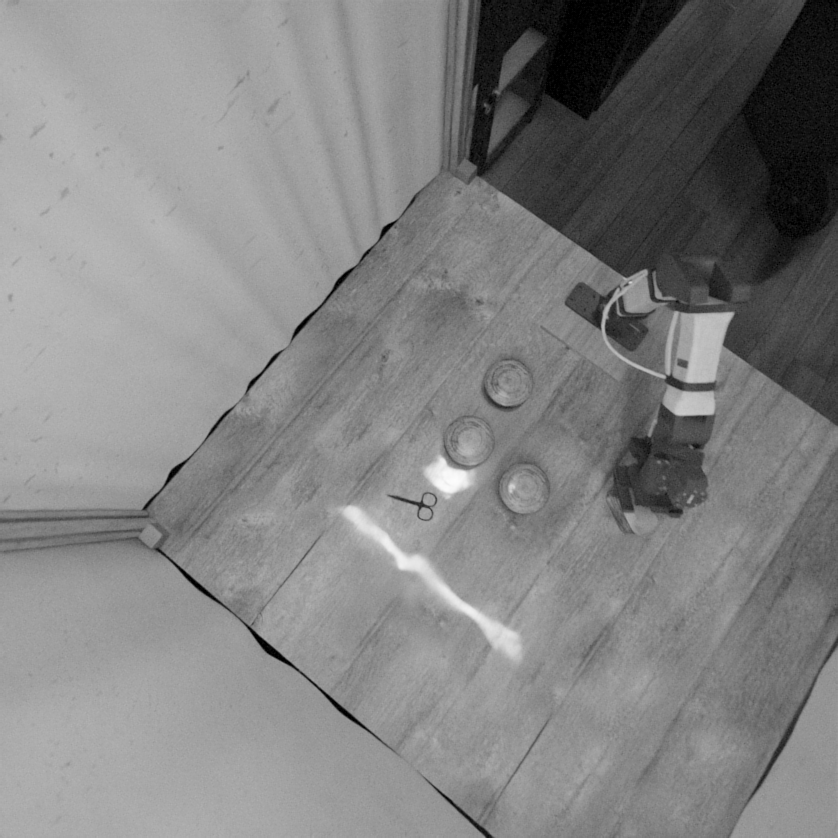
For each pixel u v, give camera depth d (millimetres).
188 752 627
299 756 773
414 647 1020
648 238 2045
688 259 751
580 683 1012
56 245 536
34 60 411
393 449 1102
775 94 1968
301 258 967
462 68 929
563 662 1019
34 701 529
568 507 1083
